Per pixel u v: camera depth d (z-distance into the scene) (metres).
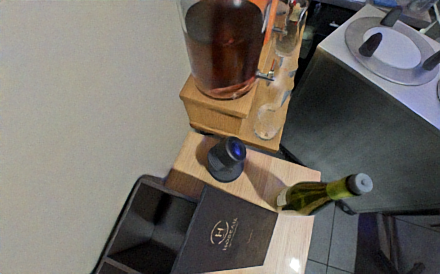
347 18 0.983
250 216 0.385
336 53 0.630
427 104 0.547
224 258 0.333
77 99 0.201
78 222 0.253
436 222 1.279
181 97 0.465
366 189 0.218
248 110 0.440
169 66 0.376
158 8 0.283
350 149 0.859
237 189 0.535
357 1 0.884
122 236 0.330
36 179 0.179
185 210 0.502
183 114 0.532
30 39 0.140
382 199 0.897
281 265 0.457
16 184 0.161
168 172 0.552
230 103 0.448
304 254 0.466
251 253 0.403
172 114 0.461
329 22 1.038
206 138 0.598
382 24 0.684
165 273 0.320
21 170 0.163
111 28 0.214
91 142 0.239
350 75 0.630
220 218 0.315
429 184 0.646
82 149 0.228
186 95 0.458
